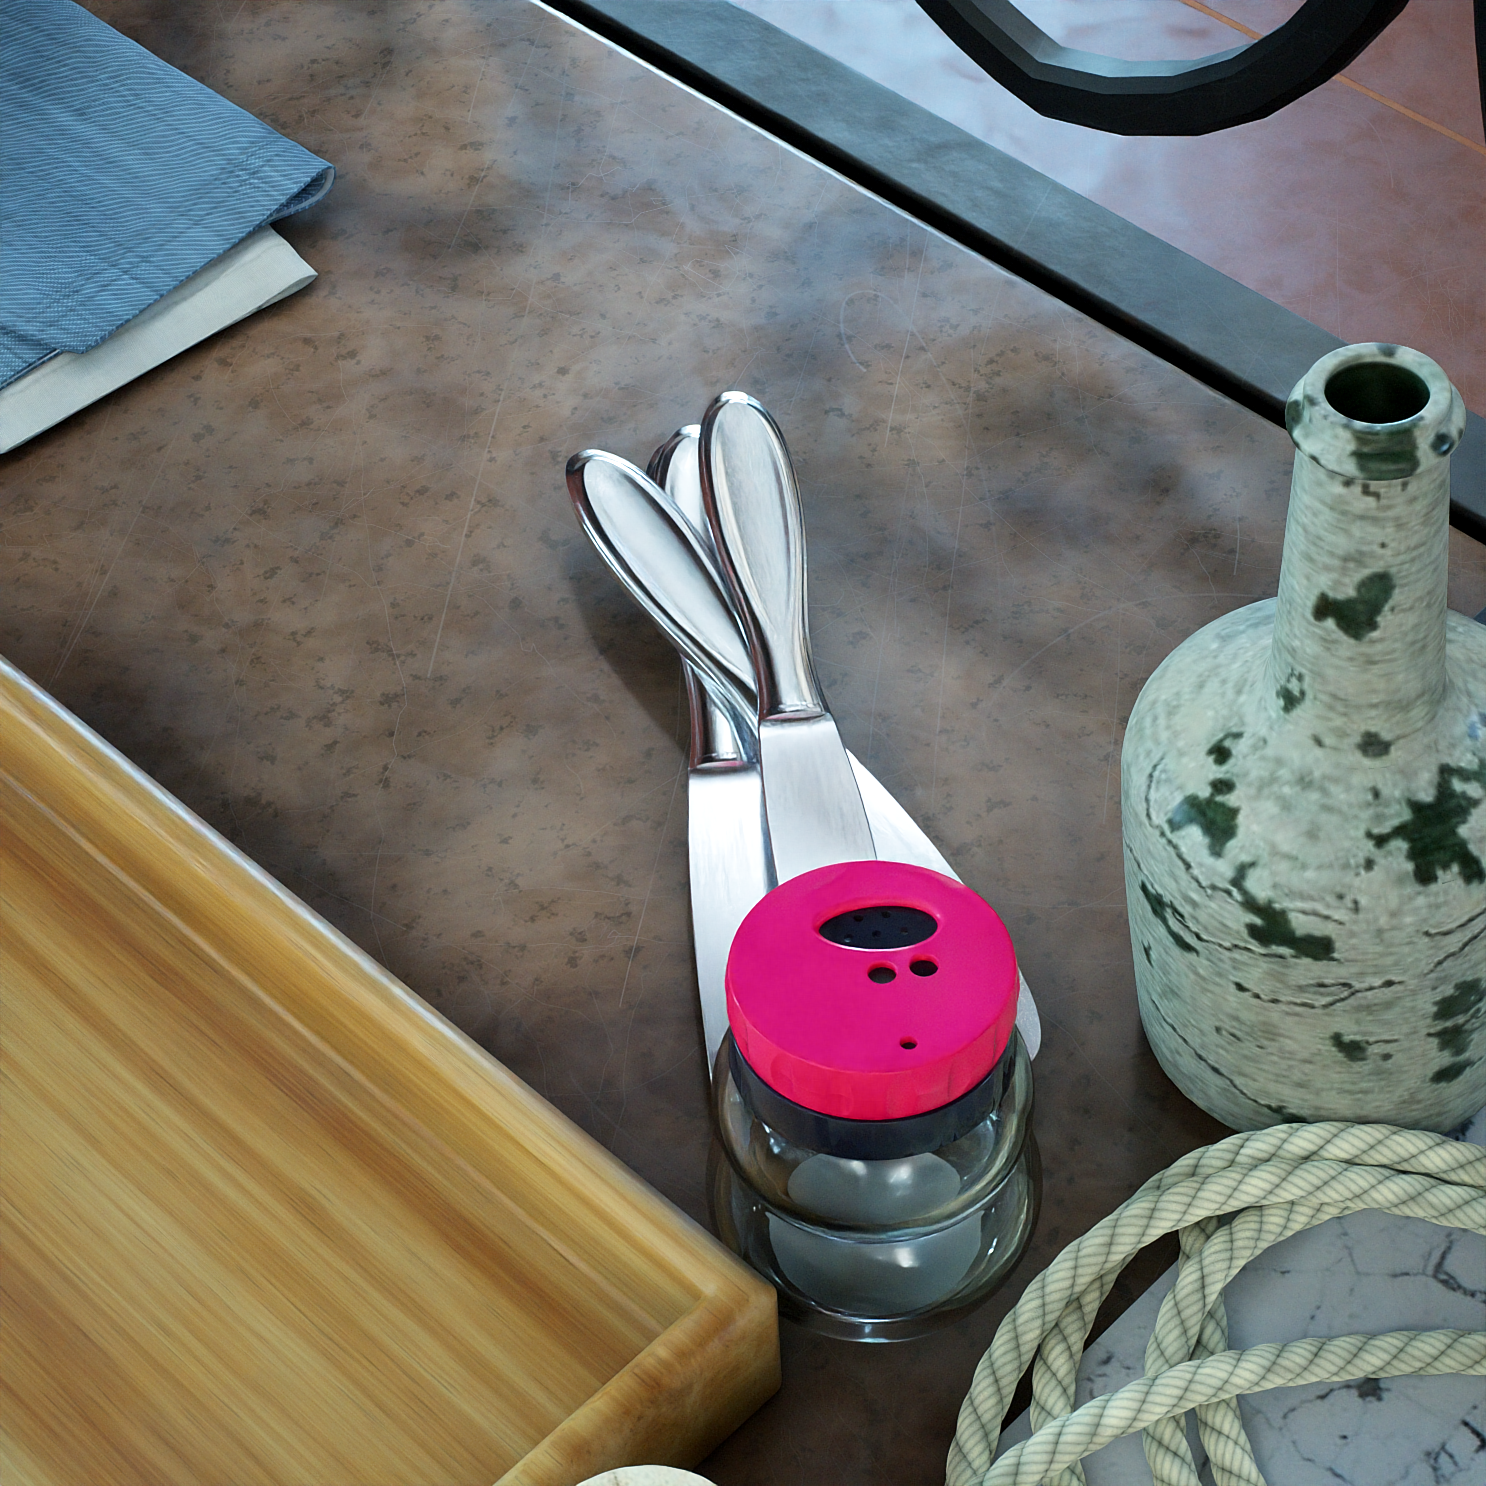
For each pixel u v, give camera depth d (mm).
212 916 749
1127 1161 723
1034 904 773
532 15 1017
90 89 969
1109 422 884
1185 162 1919
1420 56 1979
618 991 760
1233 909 661
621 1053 748
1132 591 841
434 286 932
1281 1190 689
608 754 810
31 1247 709
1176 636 830
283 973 736
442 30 1014
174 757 814
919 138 985
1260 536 853
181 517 872
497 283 932
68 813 783
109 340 911
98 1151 725
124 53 976
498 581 851
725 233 943
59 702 778
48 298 914
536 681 827
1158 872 676
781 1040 633
